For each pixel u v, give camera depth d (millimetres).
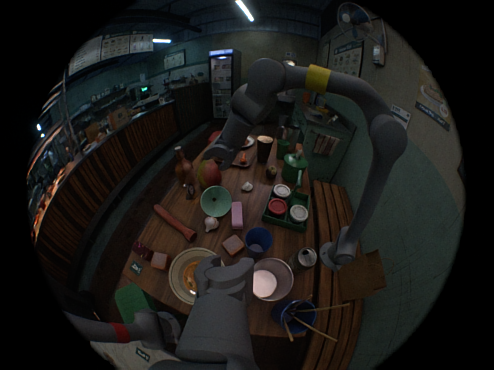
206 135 2717
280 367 367
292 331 177
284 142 777
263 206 563
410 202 331
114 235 1064
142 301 430
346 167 1112
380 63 294
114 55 477
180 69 2610
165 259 353
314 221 1364
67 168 568
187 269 341
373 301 346
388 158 129
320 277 596
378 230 560
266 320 272
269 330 248
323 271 616
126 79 1971
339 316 404
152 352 121
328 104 1588
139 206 1392
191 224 490
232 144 322
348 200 993
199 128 3026
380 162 146
